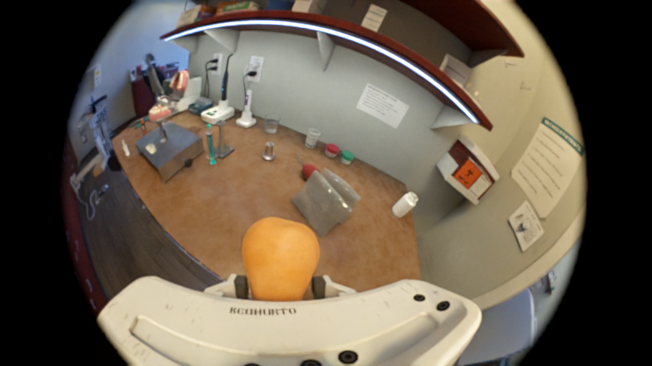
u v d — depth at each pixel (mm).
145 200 188
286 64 445
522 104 176
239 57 439
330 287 102
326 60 385
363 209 427
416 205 694
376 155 597
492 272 256
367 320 53
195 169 310
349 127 555
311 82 477
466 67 198
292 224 113
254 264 90
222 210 276
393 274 305
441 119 388
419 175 591
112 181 527
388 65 358
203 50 406
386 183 573
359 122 532
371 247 344
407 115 461
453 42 222
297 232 106
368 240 356
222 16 163
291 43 387
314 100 520
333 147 551
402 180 632
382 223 413
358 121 531
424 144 504
